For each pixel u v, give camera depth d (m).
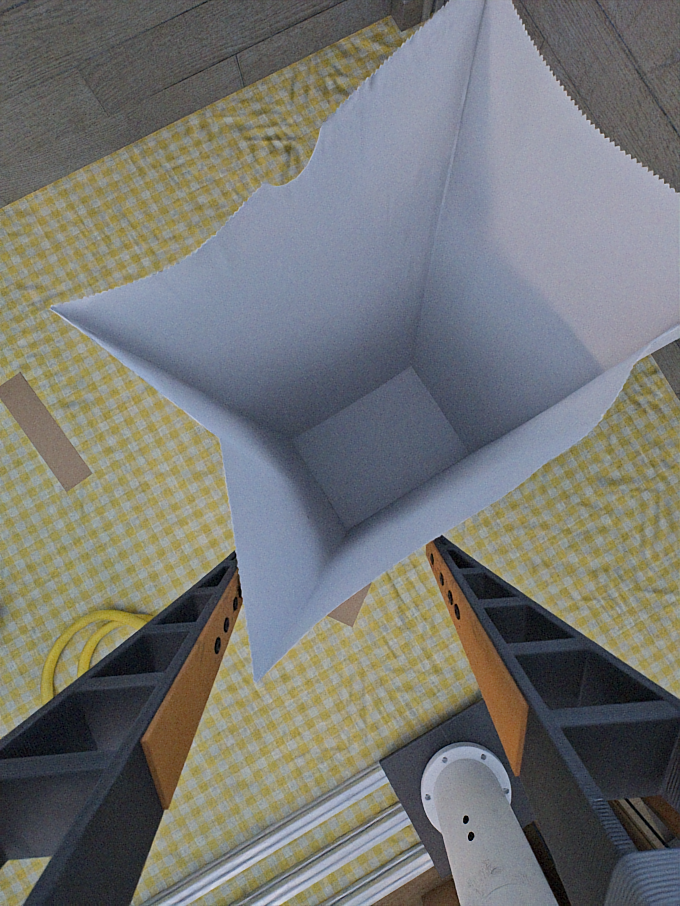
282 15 0.504
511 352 0.251
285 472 0.275
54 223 0.541
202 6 0.455
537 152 0.139
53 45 0.421
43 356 0.528
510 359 0.257
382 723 0.504
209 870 0.475
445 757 0.473
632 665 0.515
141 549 0.513
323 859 0.474
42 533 0.512
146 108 0.521
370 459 0.484
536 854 1.114
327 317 0.238
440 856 0.469
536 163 0.142
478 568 0.103
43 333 0.530
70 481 0.517
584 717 0.057
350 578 0.134
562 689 0.074
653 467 0.534
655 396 0.541
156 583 0.511
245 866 0.470
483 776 0.442
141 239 0.542
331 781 0.498
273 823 0.493
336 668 0.508
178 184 0.549
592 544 0.525
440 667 0.510
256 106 0.559
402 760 0.476
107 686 0.068
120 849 0.051
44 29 0.407
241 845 0.486
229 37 0.496
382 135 0.145
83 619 0.490
